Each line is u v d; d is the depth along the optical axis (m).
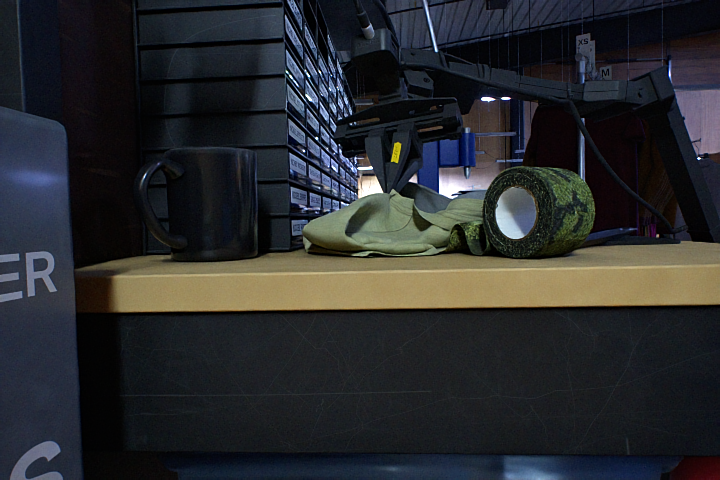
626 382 0.311
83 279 0.328
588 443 0.314
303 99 0.628
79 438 0.275
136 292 0.326
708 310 0.306
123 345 0.333
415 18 10.990
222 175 0.417
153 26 0.531
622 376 0.311
